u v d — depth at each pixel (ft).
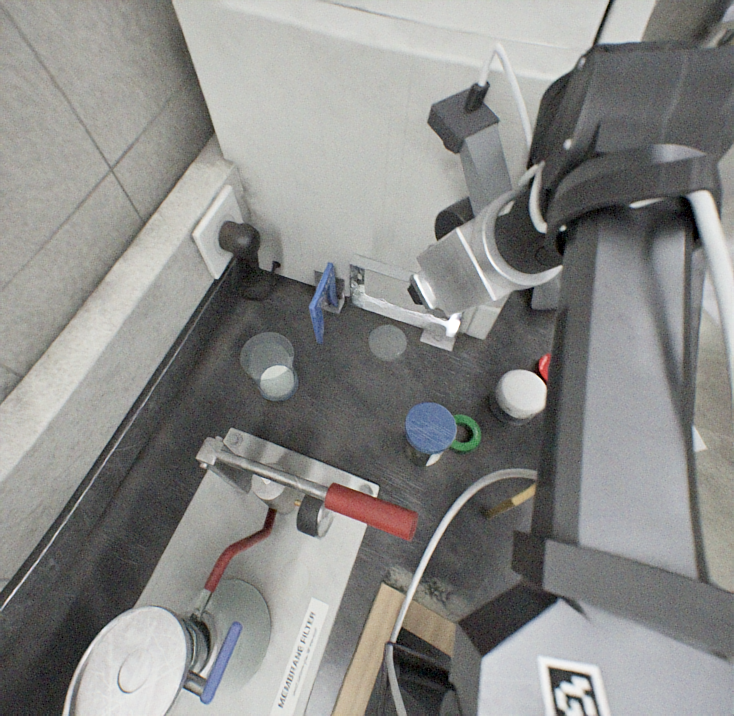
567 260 0.662
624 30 1.222
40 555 1.723
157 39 1.539
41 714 1.707
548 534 0.521
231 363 2.276
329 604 1.771
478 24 1.267
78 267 1.505
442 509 1.949
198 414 2.158
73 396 1.425
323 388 2.207
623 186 0.605
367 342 2.319
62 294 1.481
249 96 1.554
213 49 1.462
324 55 1.336
